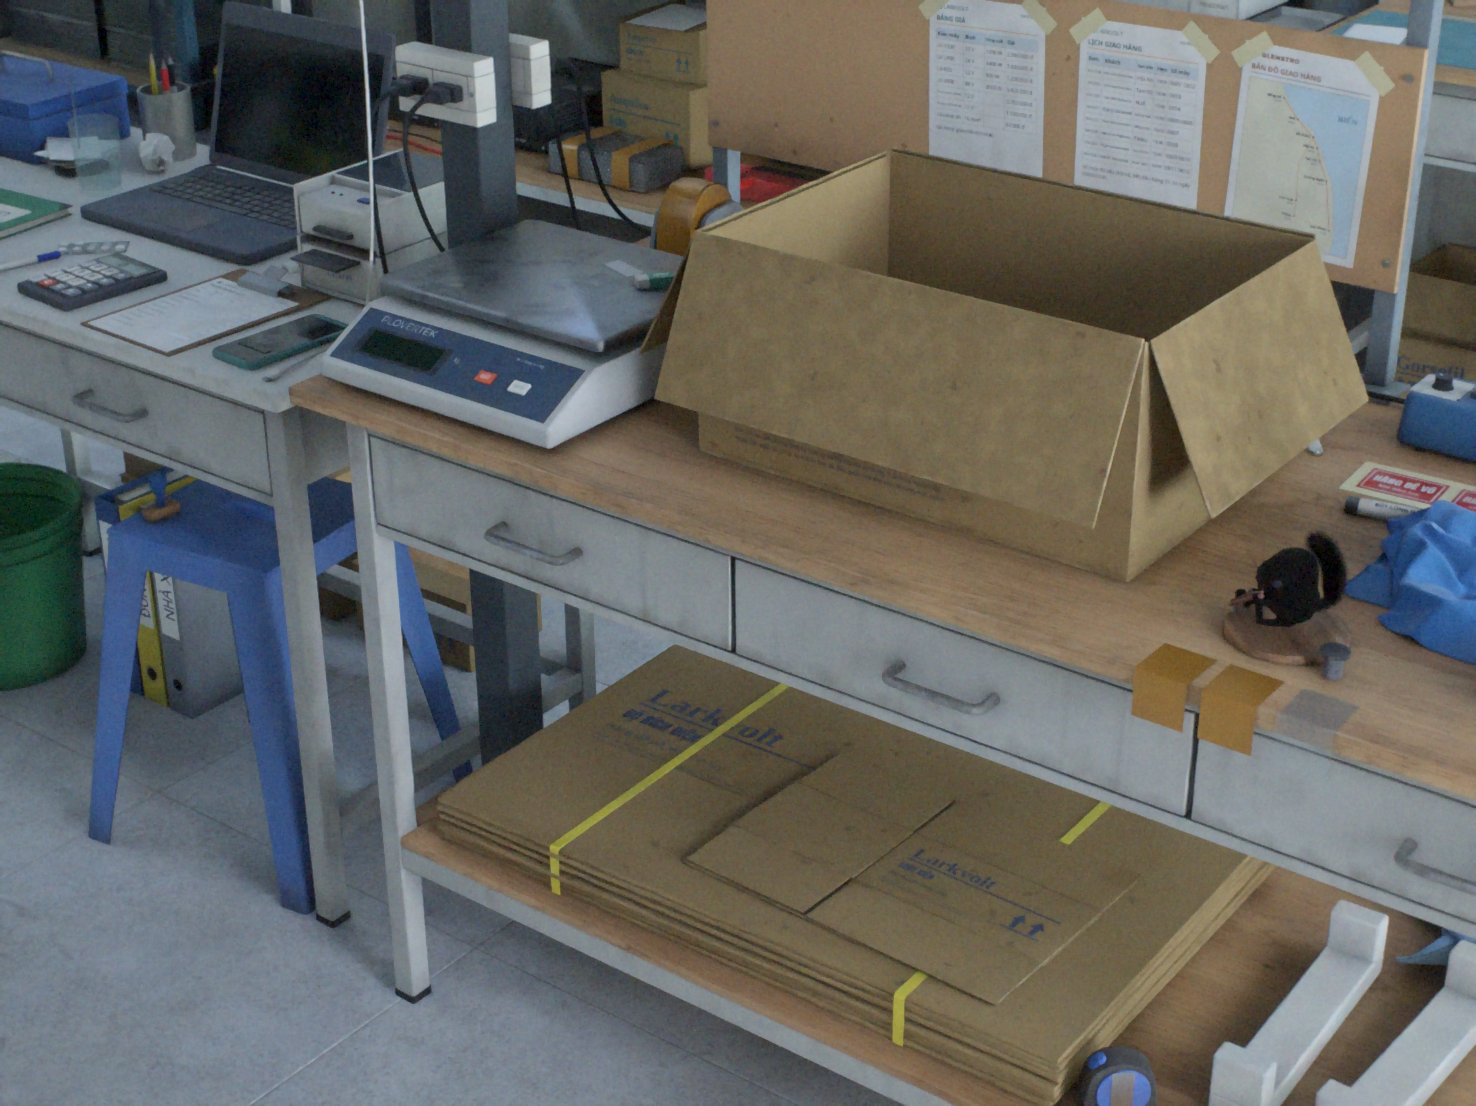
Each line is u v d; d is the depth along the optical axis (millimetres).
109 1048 2715
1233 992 2411
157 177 3257
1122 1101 2216
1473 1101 2255
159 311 2770
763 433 2220
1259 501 2172
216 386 2596
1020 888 2462
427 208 2782
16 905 2973
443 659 3533
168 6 6095
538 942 2896
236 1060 2694
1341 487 2197
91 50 6390
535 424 2266
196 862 3058
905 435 2042
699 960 2465
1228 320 2017
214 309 2775
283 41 3133
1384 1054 2276
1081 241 2309
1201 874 2497
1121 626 1953
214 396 2678
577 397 2278
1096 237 2297
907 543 2096
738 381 2143
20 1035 2737
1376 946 2401
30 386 2900
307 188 2801
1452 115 3799
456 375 2345
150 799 3197
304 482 2668
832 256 2375
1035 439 1972
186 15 5974
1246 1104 2206
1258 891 2573
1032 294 2368
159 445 2777
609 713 2808
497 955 2873
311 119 3119
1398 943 2485
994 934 2389
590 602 2337
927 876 2483
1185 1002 2396
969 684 2065
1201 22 2375
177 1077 2667
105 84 3370
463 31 2540
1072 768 2028
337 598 3645
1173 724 1886
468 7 2522
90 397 2820
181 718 3392
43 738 3344
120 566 2940
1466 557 2004
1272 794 1908
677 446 2292
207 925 2932
